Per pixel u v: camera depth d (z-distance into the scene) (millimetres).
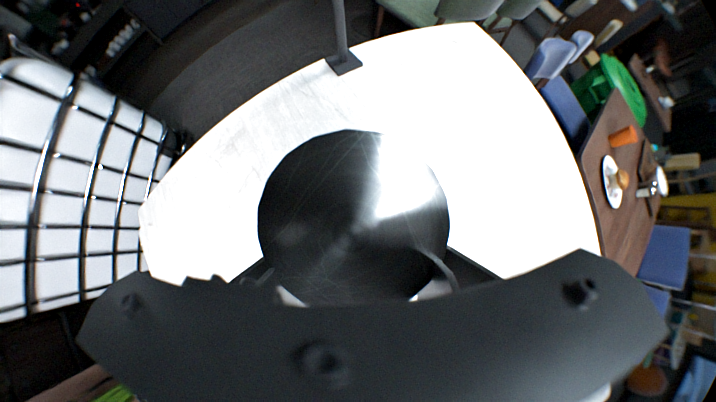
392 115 362
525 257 325
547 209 332
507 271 324
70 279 301
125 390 308
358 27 1203
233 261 344
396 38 386
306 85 375
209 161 366
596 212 318
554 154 345
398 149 60
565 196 332
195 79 1239
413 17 701
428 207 62
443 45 382
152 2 817
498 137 353
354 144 61
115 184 559
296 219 65
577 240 317
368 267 65
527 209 335
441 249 63
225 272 342
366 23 1204
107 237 531
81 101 267
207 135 374
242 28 1289
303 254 66
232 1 1400
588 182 326
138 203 746
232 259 344
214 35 1310
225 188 359
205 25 1360
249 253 345
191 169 367
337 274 66
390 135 358
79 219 359
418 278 65
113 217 570
